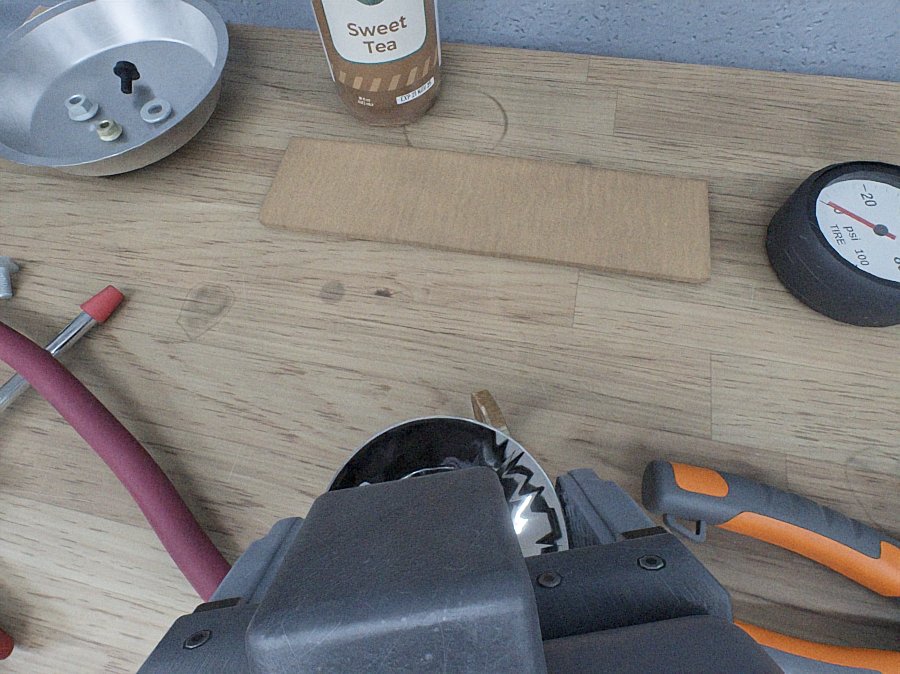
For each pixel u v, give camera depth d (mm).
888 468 213
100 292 260
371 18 247
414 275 267
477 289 261
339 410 238
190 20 325
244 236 284
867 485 210
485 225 272
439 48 292
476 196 281
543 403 233
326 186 291
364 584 58
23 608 209
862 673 164
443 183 285
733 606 195
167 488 212
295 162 300
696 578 83
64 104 322
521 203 276
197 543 202
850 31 312
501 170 287
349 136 313
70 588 211
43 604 209
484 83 326
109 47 341
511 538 64
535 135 304
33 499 228
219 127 323
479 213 276
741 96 308
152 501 207
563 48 361
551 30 352
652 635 72
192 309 266
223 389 246
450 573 57
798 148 288
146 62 335
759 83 311
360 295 264
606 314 251
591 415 230
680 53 347
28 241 292
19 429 243
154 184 305
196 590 197
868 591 194
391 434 155
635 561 90
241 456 231
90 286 276
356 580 59
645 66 324
